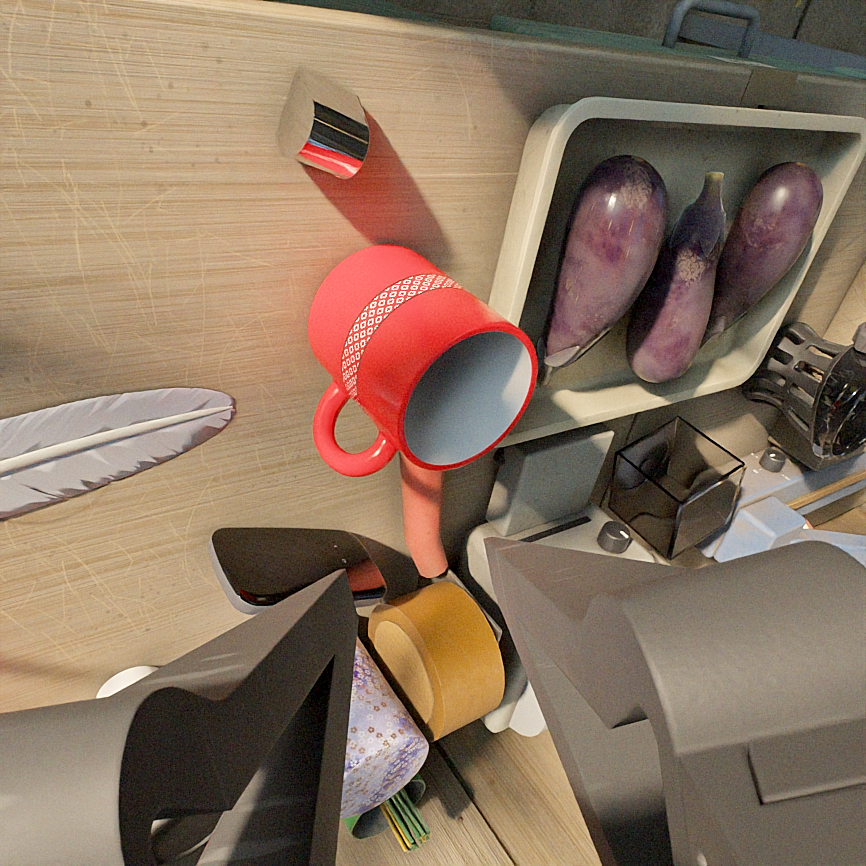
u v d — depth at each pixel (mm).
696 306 477
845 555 58
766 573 57
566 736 94
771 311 584
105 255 301
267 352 373
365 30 306
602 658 66
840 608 54
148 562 411
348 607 125
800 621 54
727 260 518
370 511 494
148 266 313
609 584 83
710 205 454
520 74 360
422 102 340
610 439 556
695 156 461
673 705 52
